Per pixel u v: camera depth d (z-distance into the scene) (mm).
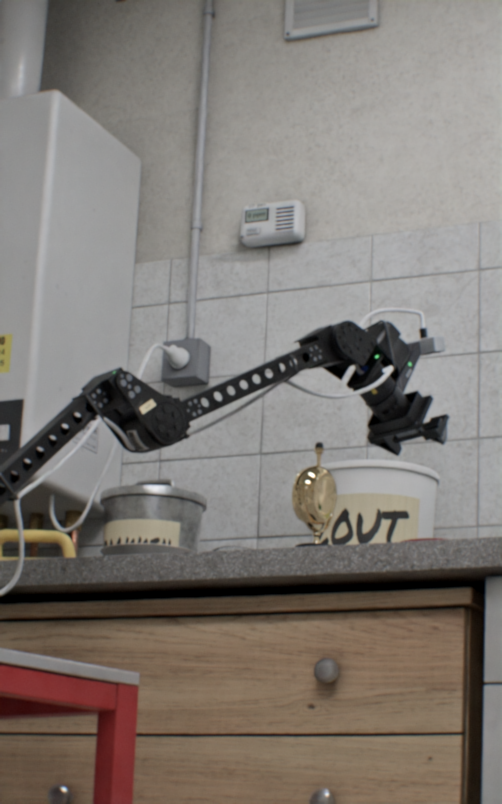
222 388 2589
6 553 3362
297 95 3365
